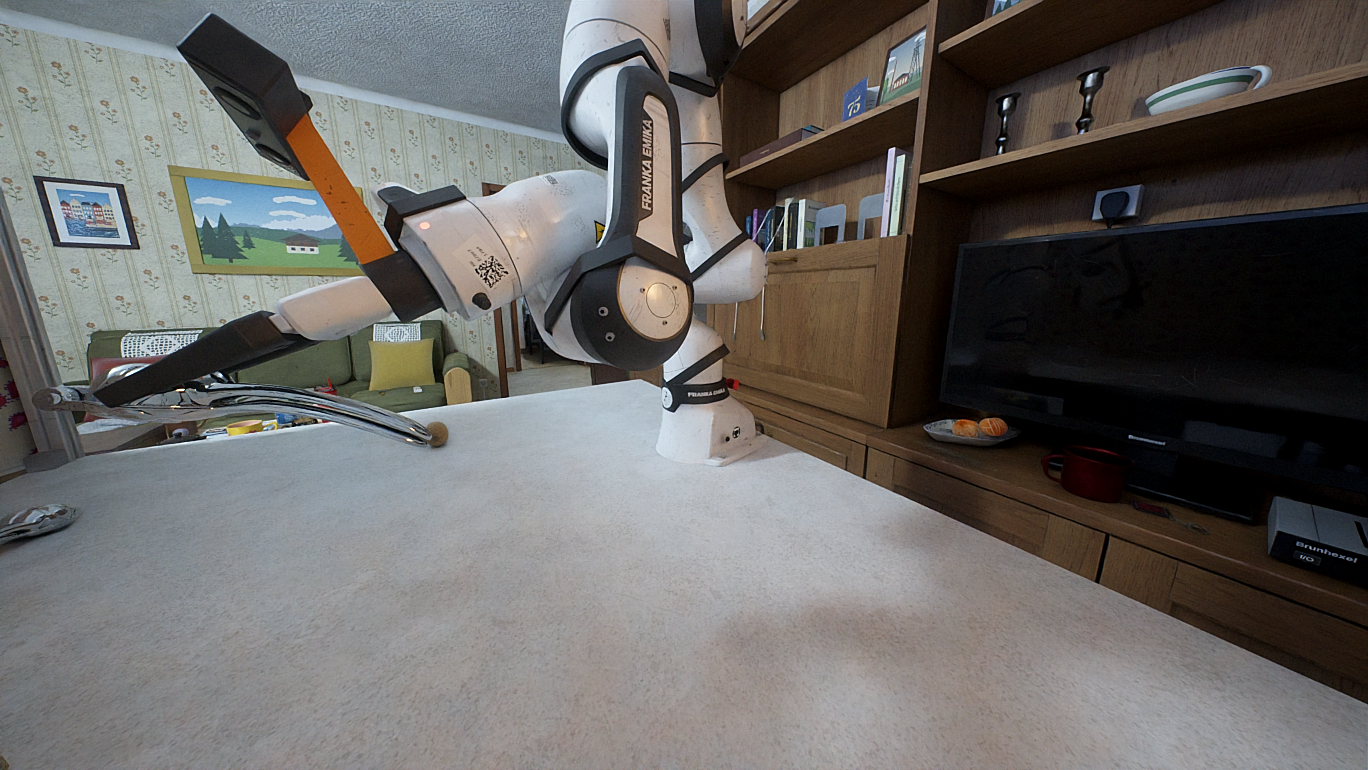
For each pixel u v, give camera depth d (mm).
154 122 2156
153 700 262
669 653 295
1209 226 633
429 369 2722
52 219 2016
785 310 1281
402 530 450
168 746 235
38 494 535
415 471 601
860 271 1038
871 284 1015
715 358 610
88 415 1921
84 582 370
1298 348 576
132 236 2165
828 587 361
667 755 230
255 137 228
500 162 3117
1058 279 797
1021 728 243
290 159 247
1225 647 298
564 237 303
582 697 263
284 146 230
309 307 197
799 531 446
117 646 302
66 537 439
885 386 1001
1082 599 346
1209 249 635
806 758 228
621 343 253
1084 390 779
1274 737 238
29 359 602
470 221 262
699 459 623
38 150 1972
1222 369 635
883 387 1006
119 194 2119
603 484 558
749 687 269
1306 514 544
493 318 3268
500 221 273
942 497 833
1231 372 628
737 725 245
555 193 299
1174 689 267
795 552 410
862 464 996
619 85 287
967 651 296
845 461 1044
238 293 2434
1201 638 306
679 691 267
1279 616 491
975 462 812
